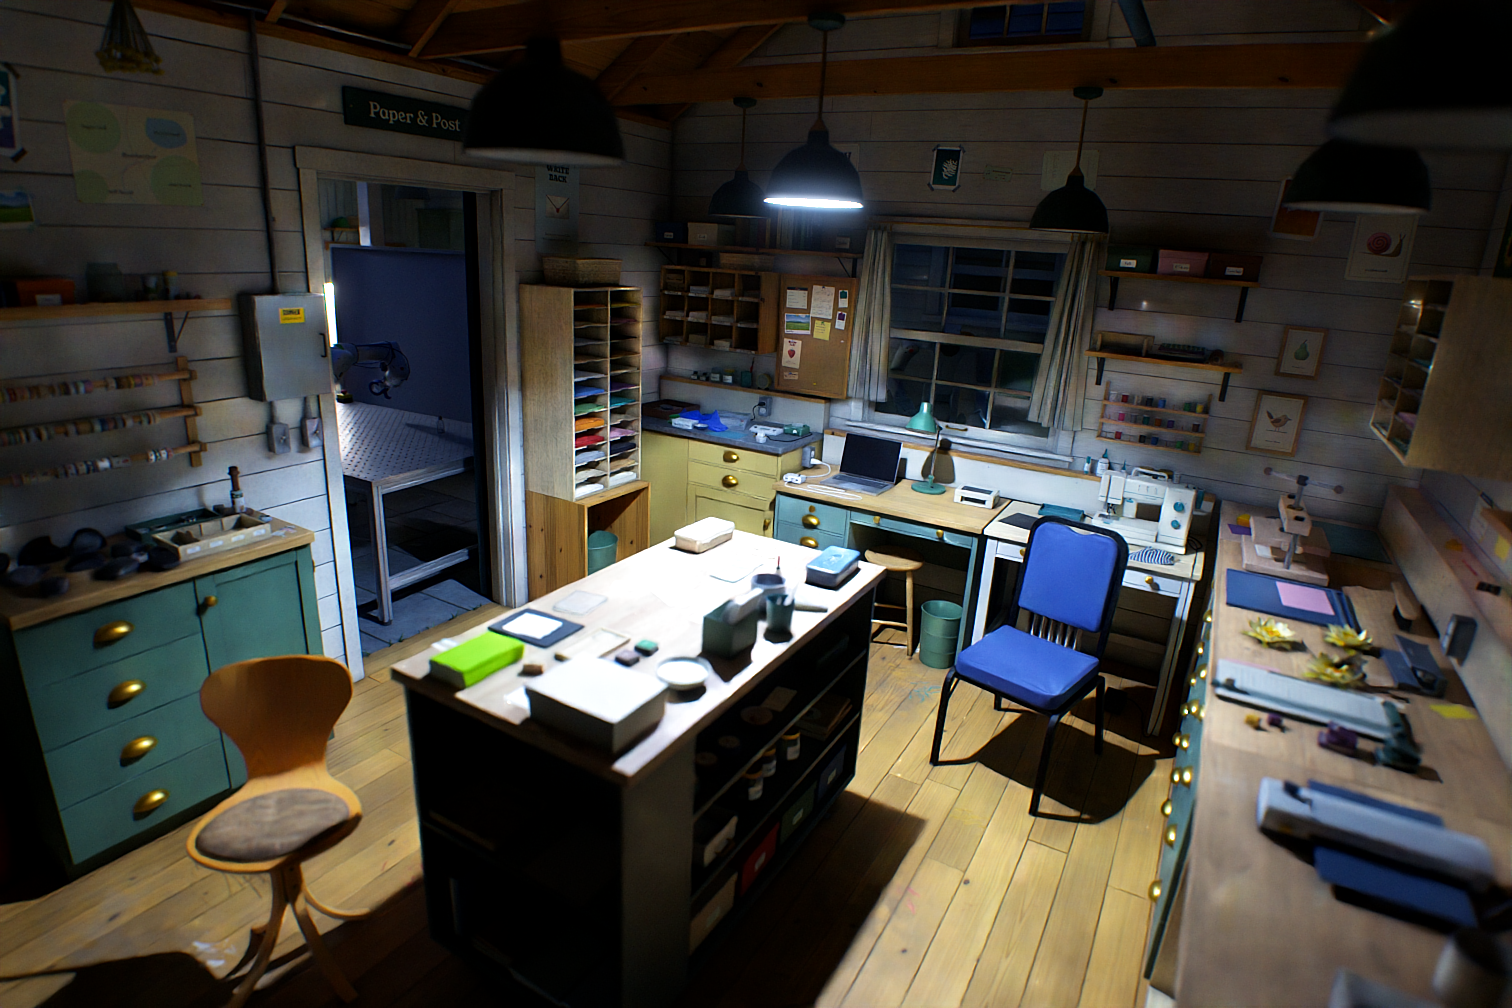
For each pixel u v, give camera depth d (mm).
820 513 3924
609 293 3855
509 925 2036
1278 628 2196
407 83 3081
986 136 3721
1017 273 5643
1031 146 3635
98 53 2001
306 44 2719
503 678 1836
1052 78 3021
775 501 4148
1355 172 1679
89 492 2428
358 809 2020
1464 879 1267
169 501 2641
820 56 4015
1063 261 5405
